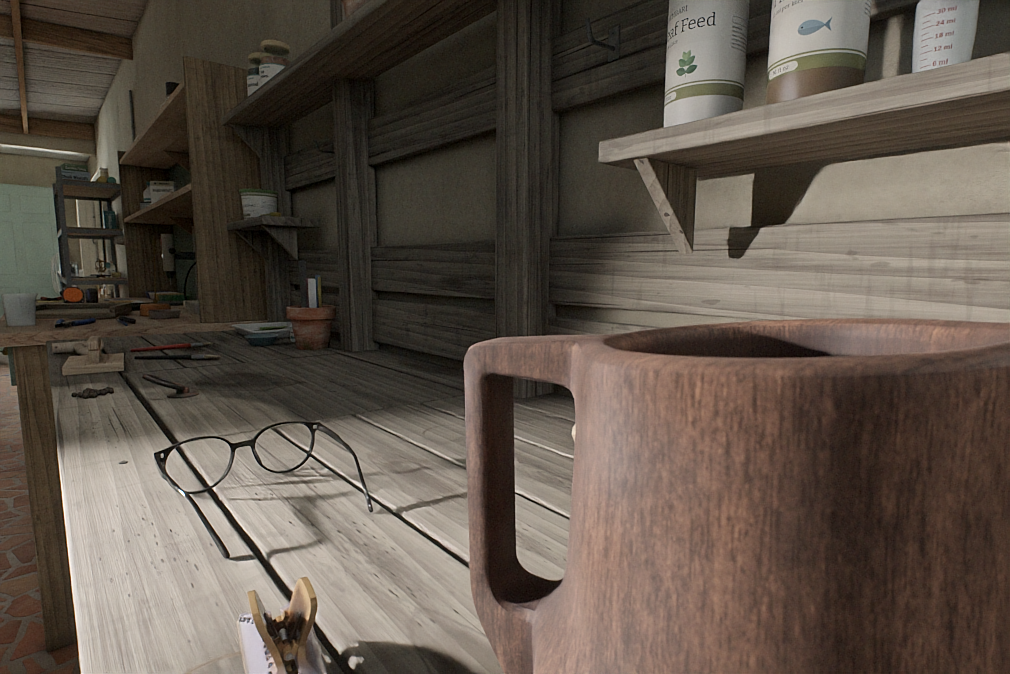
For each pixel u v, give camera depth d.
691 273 0.665
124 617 0.309
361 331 1.305
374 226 1.298
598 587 0.133
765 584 0.104
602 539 0.132
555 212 0.846
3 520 2.380
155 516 0.434
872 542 0.099
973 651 0.099
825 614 0.101
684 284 0.673
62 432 0.650
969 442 0.097
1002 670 0.100
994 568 0.100
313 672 0.228
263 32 1.800
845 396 0.097
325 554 0.379
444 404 0.801
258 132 1.658
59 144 6.185
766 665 0.104
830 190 0.562
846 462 0.099
